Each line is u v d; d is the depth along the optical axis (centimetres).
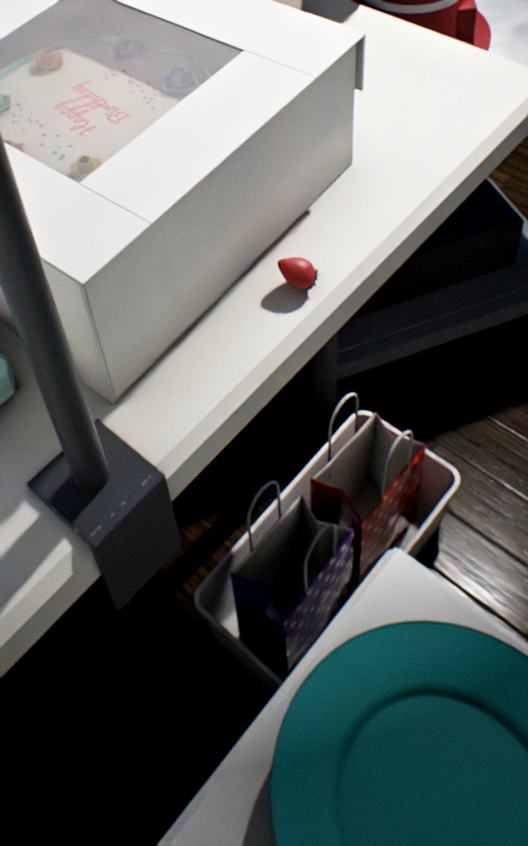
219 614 118.0
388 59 84.1
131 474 55.3
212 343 62.6
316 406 127.4
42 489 55.2
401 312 135.1
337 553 105.2
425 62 83.1
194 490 133.8
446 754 48.6
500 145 75.9
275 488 132.7
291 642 104.8
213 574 112.5
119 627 120.6
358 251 67.3
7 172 37.6
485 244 133.3
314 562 121.9
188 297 61.8
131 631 120.1
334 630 55.6
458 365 144.7
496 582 119.7
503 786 47.3
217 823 49.0
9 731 112.8
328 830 46.3
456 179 72.4
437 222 72.6
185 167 57.1
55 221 54.8
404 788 47.7
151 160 57.9
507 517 125.9
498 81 80.0
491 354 145.5
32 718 113.7
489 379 142.2
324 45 65.1
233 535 128.2
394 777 48.1
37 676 117.2
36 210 55.7
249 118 60.0
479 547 123.3
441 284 136.4
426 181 71.9
